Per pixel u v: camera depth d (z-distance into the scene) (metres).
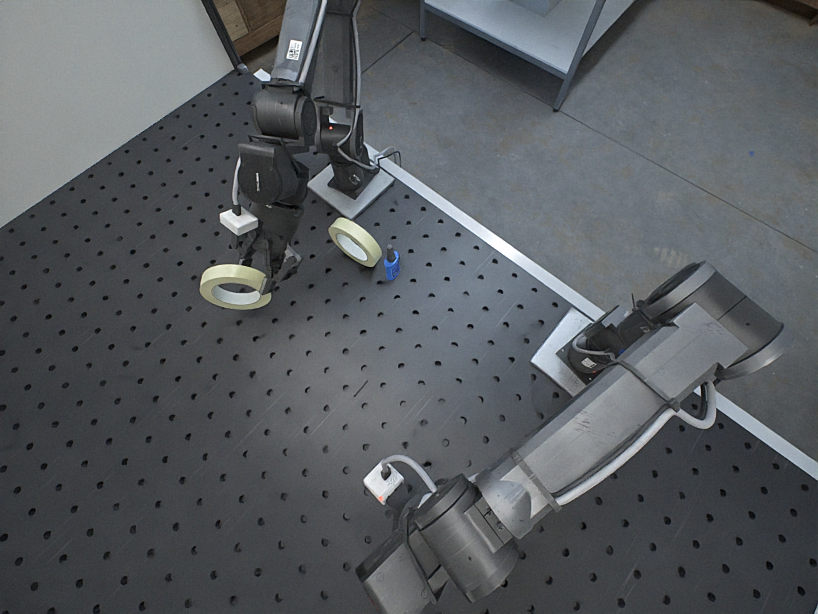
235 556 0.595
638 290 1.644
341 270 0.776
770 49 2.188
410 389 0.687
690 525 0.605
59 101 0.763
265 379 0.696
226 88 0.969
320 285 0.764
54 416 0.675
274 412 0.674
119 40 0.775
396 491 0.433
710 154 1.913
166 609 0.571
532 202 1.816
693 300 0.287
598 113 2.020
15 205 0.816
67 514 0.618
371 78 2.130
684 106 2.033
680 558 0.589
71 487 0.633
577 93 2.074
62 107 0.772
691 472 0.633
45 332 0.733
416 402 0.679
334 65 0.635
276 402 0.681
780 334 0.269
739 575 0.580
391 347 0.716
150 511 0.619
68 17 0.697
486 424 0.664
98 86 0.796
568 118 2.009
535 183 1.856
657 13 2.312
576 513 0.613
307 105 0.488
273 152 0.447
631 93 2.071
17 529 0.611
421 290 0.758
